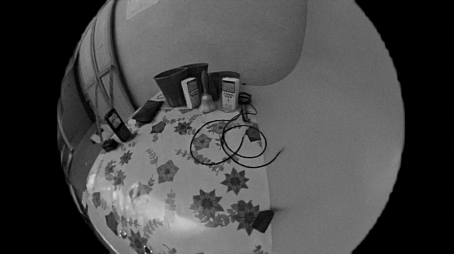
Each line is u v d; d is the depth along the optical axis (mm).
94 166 152
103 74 545
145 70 682
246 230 130
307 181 190
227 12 426
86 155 660
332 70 272
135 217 112
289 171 219
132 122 353
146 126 337
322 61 321
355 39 102
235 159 249
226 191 189
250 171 225
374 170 73
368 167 95
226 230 131
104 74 561
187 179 204
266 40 536
